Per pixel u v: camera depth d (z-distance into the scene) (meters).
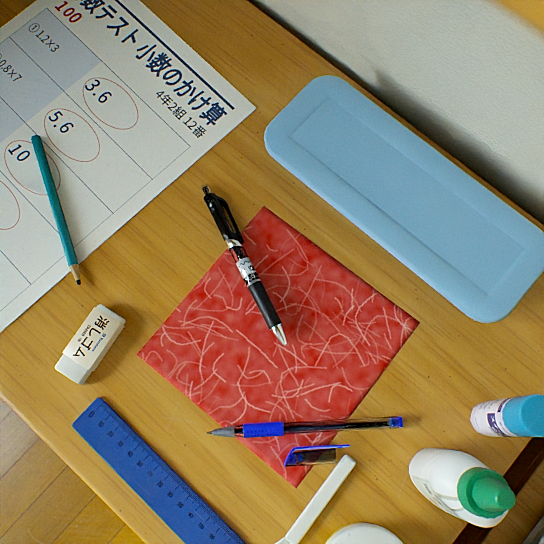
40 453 1.118
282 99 0.498
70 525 1.086
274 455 0.425
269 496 0.418
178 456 0.425
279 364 0.441
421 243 0.433
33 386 0.438
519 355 0.443
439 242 0.434
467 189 0.442
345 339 0.446
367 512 0.415
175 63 0.505
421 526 0.413
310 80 0.502
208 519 0.412
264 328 0.448
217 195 0.476
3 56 0.508
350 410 0.433
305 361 0.442
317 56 0.508
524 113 0.404
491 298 0.421
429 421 0.431
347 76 0.504
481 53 0.389
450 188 0.444
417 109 0.488
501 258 0.430
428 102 0.470
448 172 0.446
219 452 0.426
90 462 0.425
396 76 0.474
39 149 0.478
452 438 0.428
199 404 0.434
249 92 0.500
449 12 0.381
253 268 0.449
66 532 1.083
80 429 0.428
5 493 1.100
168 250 0.465
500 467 0.423
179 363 0.442
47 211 0.472
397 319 0.450
